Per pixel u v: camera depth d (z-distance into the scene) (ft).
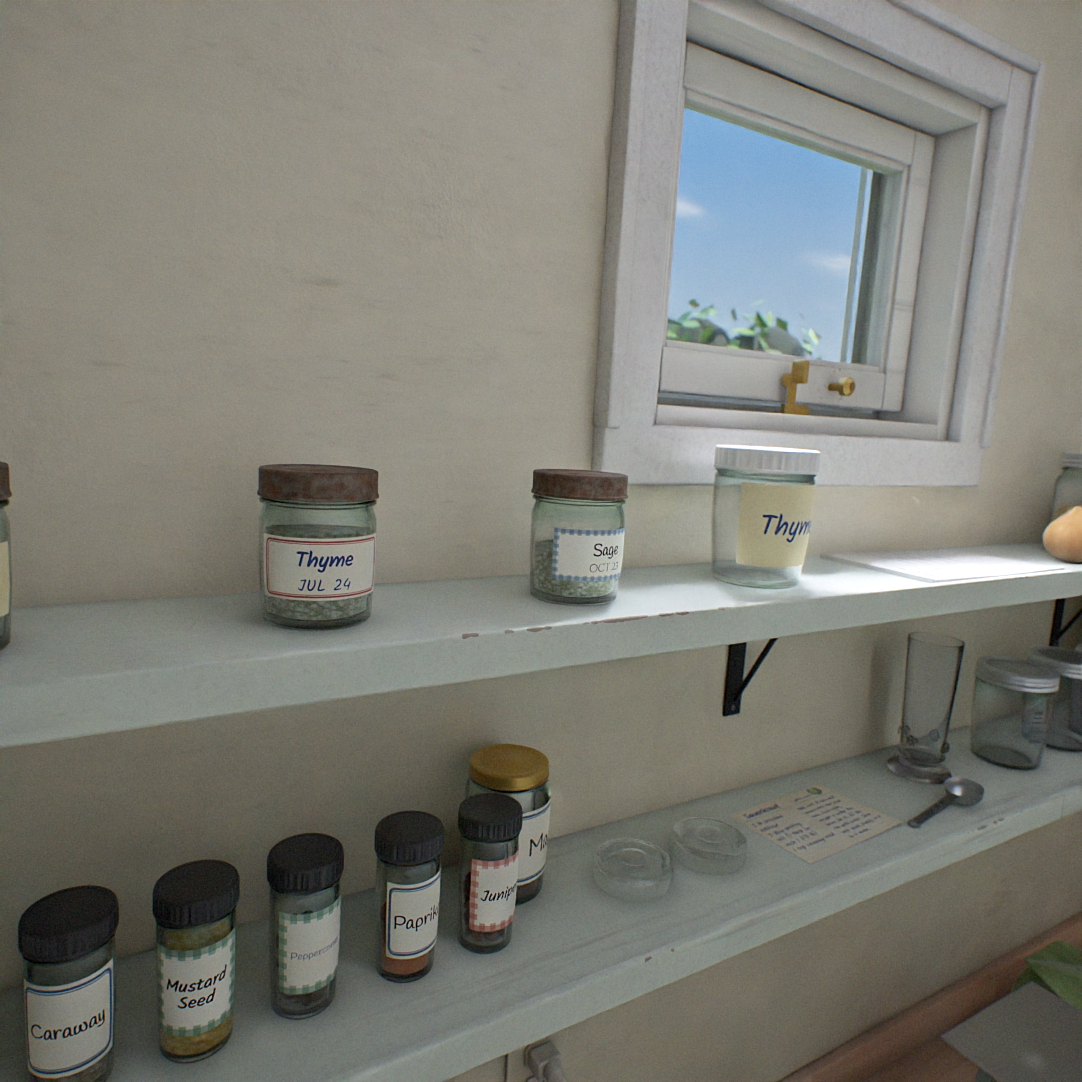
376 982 1.816
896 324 3.244
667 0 2.169
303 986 1.677
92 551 1.697
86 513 1.681
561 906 2.134
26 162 1.539
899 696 3.366
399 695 2.131
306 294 1.846
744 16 2.395
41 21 1.519
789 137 2.844
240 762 1.934
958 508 3.381
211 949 1.546
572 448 2.301
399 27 1.865
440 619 1.723
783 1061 3.324
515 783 2.062
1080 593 2.755
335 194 1.846
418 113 1.919
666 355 2.646
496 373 2.135
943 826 2.702
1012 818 2.746
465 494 2.142
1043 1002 3.251
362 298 1.916
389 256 1.934
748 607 1.893
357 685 1.397
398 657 1.430
